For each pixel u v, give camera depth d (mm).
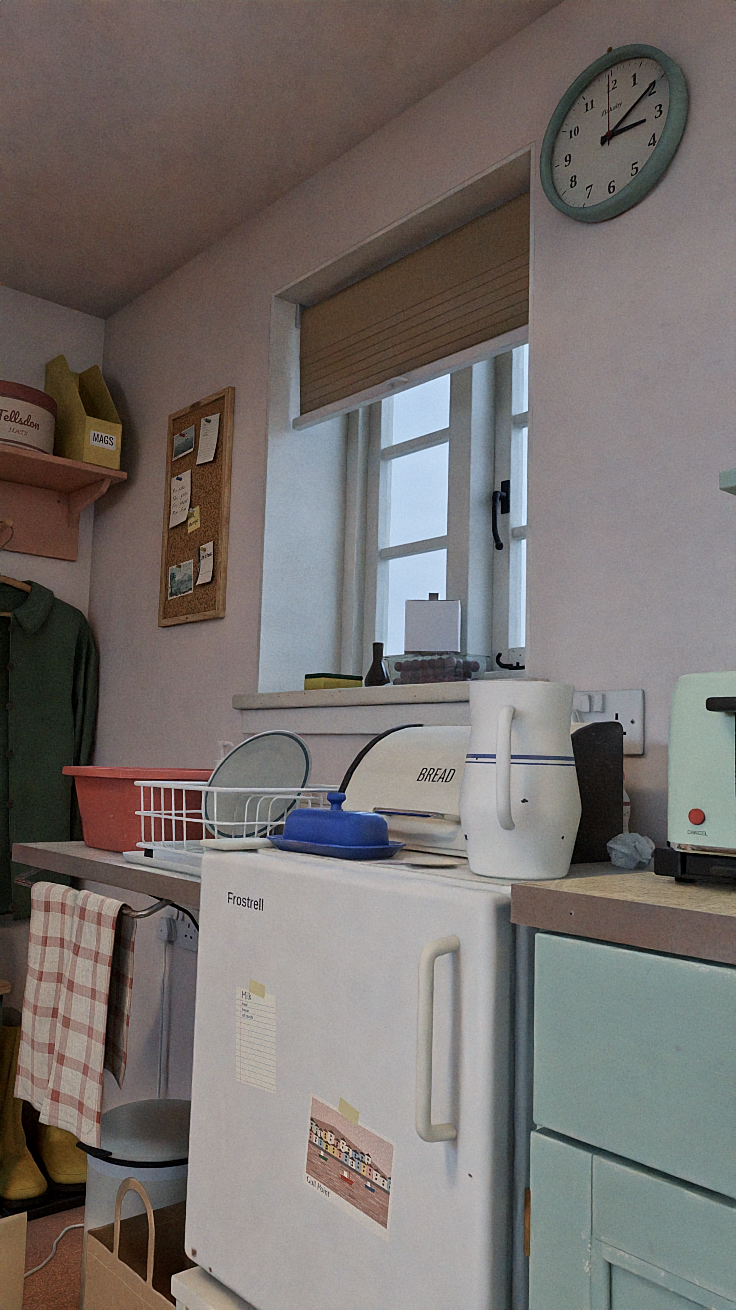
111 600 2580
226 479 2179
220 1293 1163
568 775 1001
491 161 1658
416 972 937
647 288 1397
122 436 2618
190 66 1739
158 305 2529
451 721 1588
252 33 1656
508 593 1930
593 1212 772
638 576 1366
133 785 1624
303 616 2125
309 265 2034
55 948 1507
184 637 2281
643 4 1447
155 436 2477
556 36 1572
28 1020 1540
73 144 1972
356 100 1817
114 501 2619
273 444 2100
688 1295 708
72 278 2531
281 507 2104
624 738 1348
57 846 1740
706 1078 711
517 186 1697
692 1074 720
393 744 1391
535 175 1579
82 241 2346
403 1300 912
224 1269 1125
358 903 1008
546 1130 826
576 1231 782
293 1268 1034
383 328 1933
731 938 707
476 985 880
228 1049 1158
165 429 2441
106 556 2626
